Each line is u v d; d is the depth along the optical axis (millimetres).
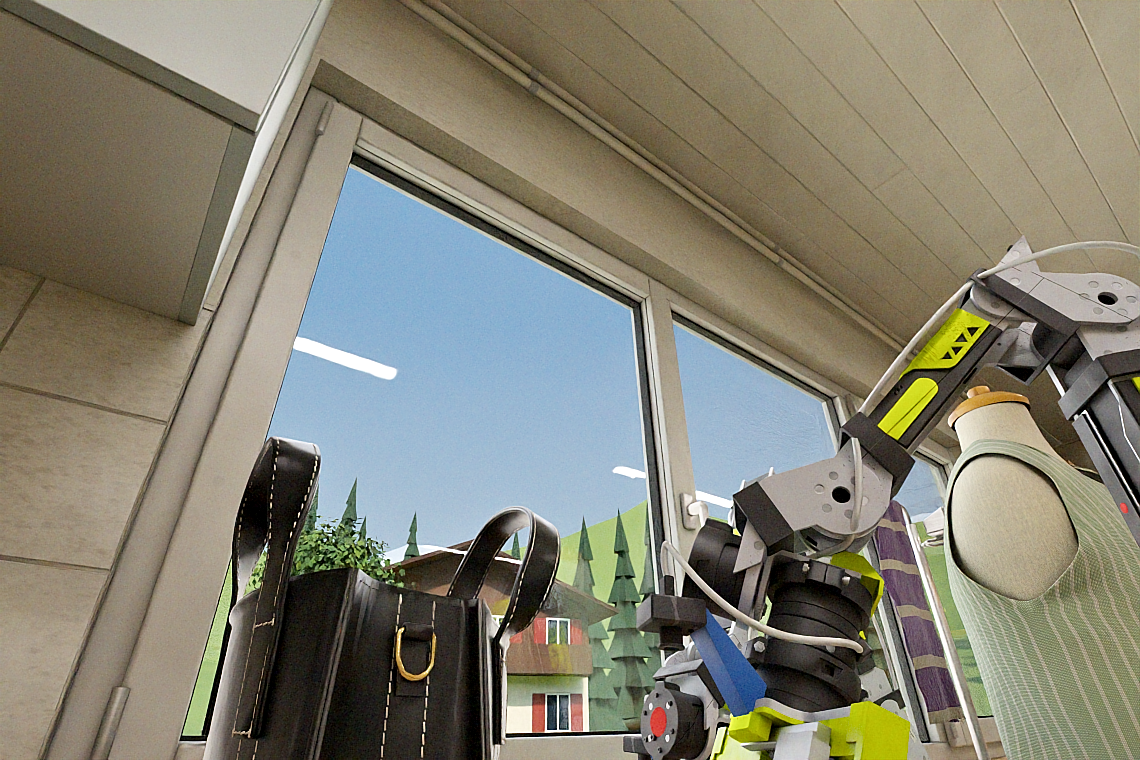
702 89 1421
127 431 550
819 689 324
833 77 1395
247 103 415
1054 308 404
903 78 1397
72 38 365
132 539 559
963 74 1388
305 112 947
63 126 417
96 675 499
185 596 549
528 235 1173
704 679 560
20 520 472
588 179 1329
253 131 432
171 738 496
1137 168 1627
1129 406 358
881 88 1420
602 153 1431
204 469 607
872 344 2128
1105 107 1461
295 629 293
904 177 1656
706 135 1533
